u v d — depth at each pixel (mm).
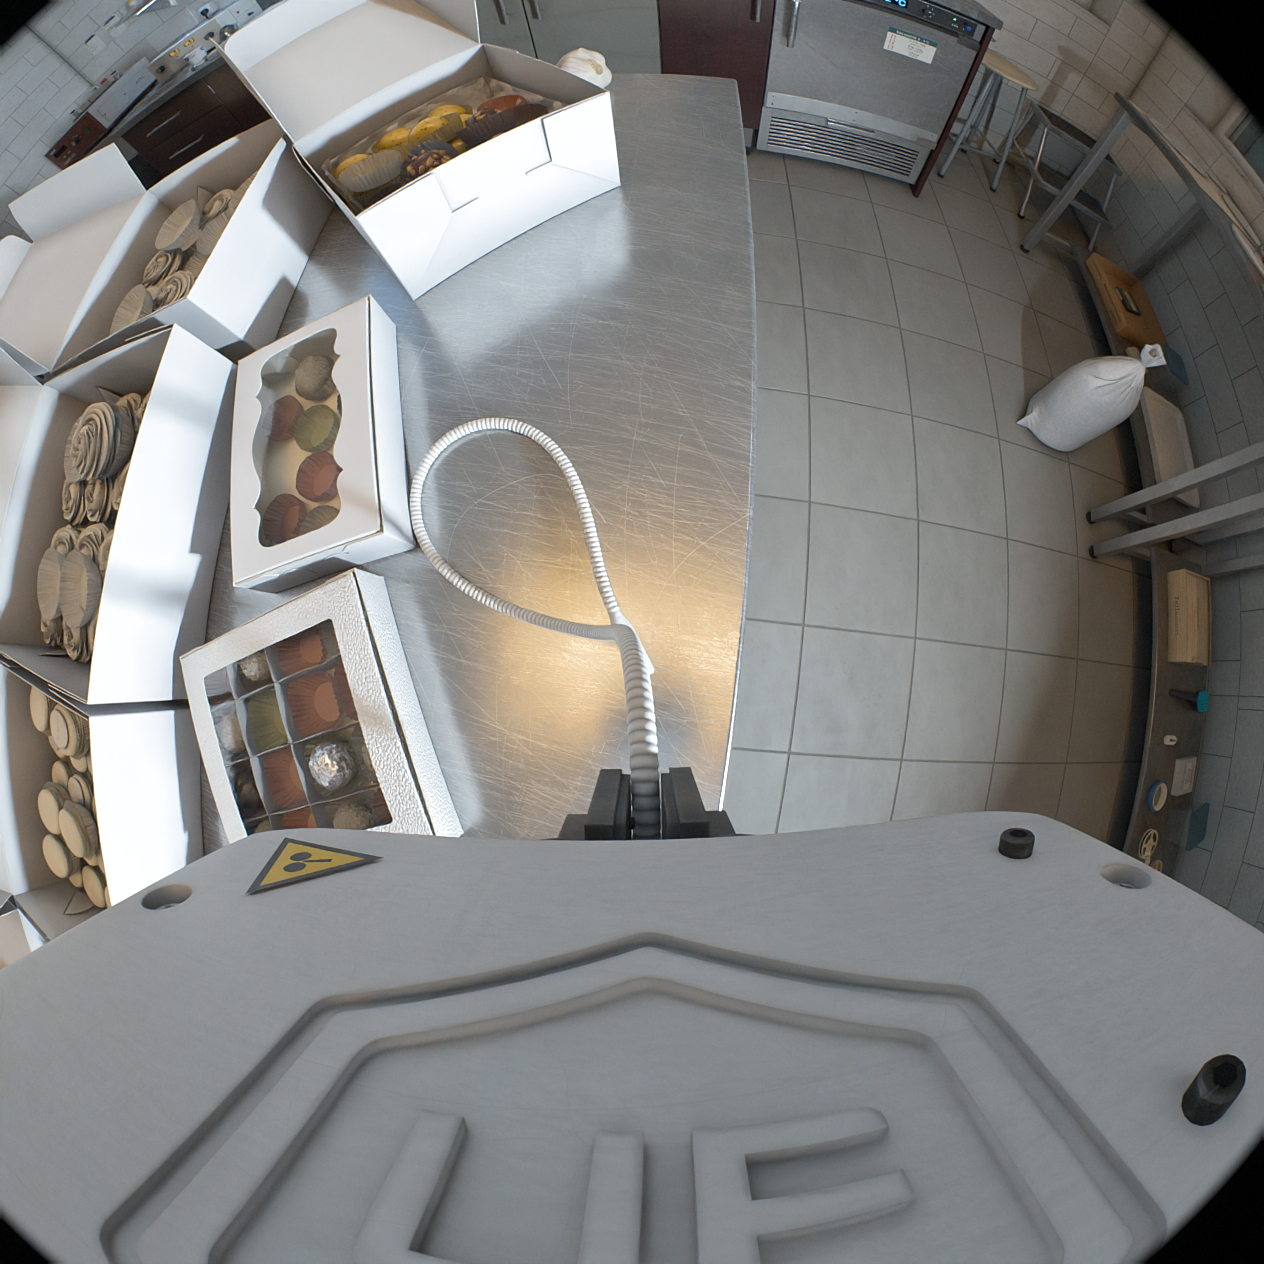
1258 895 380
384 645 275
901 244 1157
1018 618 1075
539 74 236
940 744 1087
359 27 202
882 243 1167
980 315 1118
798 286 1187
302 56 204
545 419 299
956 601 1101
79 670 275
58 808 281
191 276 313
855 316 1165
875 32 540
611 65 883
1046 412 987
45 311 248
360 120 255
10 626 268
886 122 878
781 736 1136
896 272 1156
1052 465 1076
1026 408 1092
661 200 301
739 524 283
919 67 604
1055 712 1045
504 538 297
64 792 297
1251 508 415
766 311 1193
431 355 311
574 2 633
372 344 272
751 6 576
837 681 1128
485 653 295
